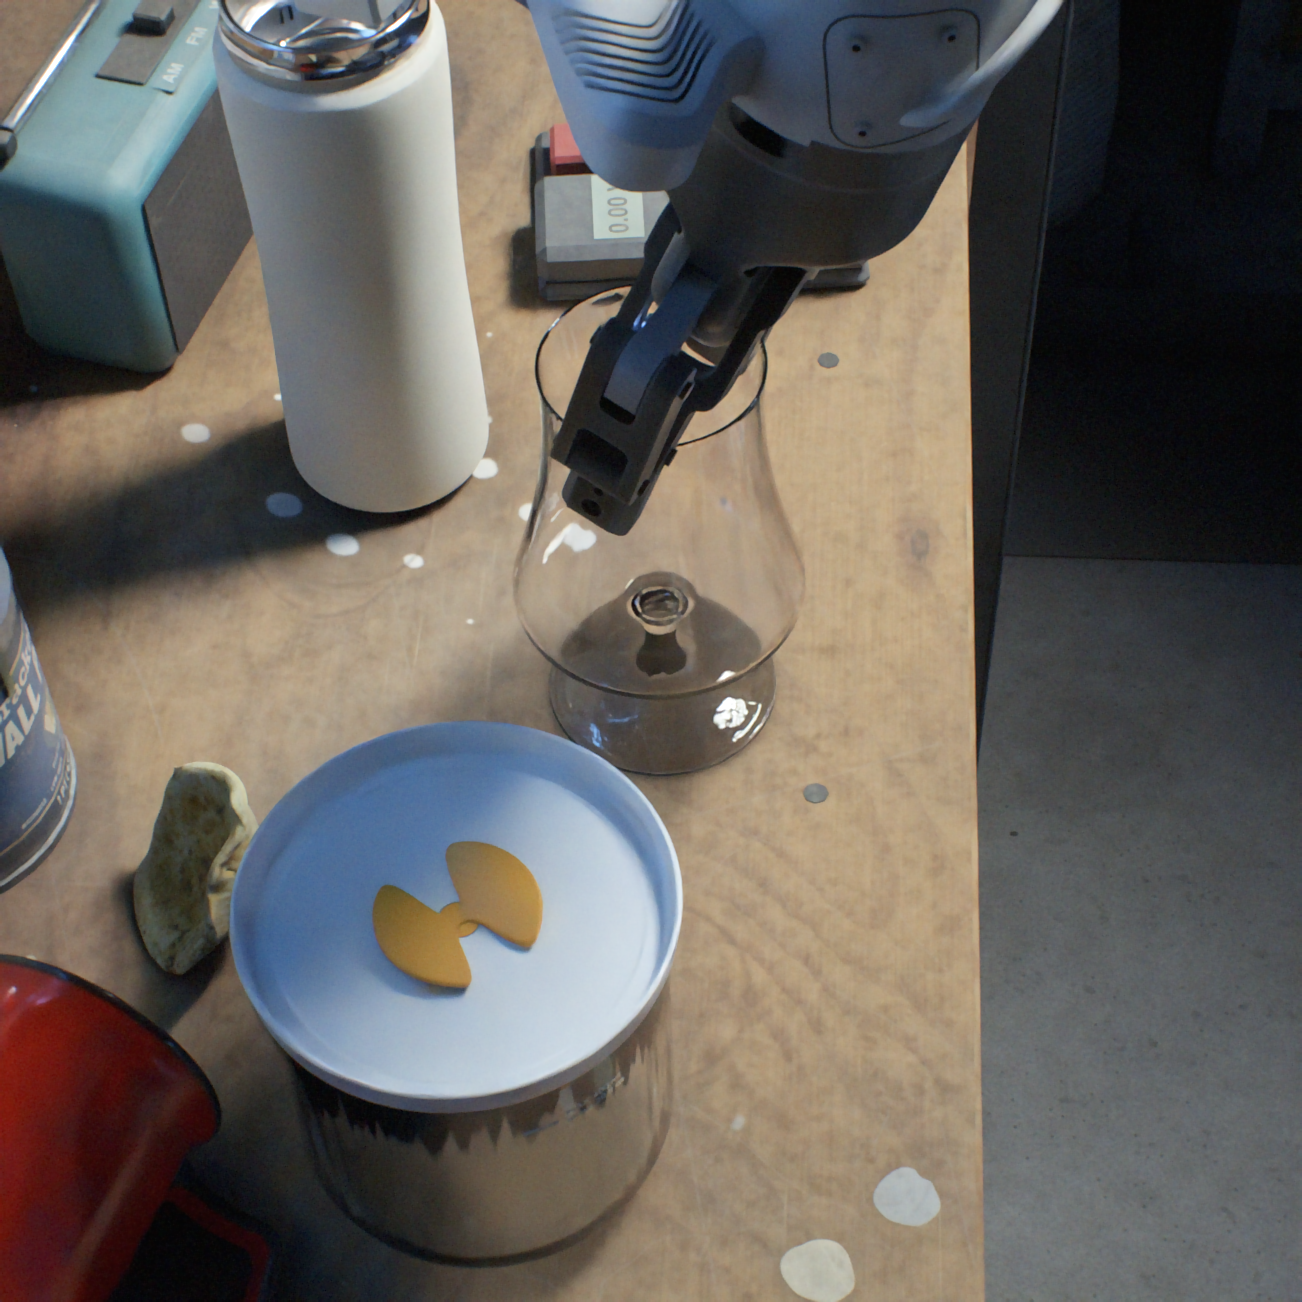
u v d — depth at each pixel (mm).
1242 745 1839
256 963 666
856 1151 751
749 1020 778
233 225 958
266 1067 773
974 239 1240
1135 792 1817
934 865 809
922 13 564
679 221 664
